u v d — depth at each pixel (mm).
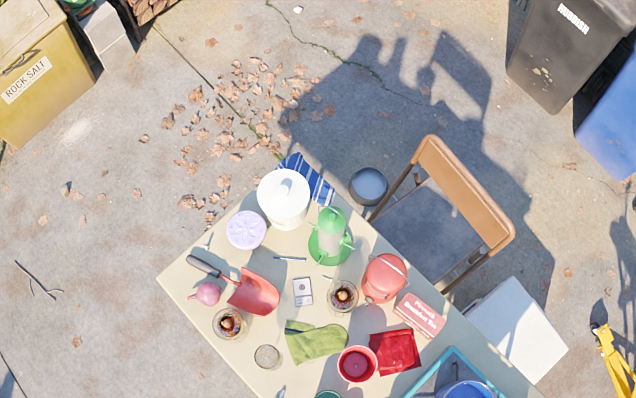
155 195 2351
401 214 1840
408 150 2437
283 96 2541
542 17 2035
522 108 2531
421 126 2484
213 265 1502
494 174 2396
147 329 2127
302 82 2560
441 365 1325
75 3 2145
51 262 2226
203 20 2723
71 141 2456
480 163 2416
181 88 2561
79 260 2233
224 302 1463
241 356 1407
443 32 2699
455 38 2685
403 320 1431
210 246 1523
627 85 1853
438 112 2514
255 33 2685
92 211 2320
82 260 2233
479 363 1398
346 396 1368
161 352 2092
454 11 2758
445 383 1307
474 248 1798
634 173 2406
